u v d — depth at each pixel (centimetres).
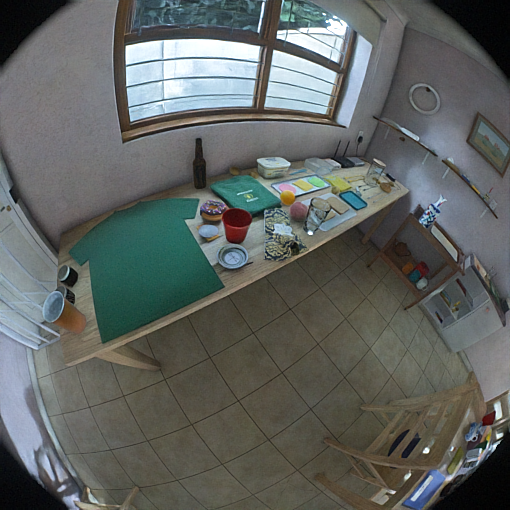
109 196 65.1
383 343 120.9
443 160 81.4
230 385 98.5
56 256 59.5
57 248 60.2
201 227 64.9
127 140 55.2
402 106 97.0
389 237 172.0
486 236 72.9
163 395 87.7
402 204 145.4
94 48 18.4
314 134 104.7
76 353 33.9
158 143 62.8
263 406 91.7
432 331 126.7
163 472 52.3
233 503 42.3
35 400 43.8
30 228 41.6
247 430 80.9
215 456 67.2
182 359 104.5
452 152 79.0
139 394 84.5
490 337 68.2
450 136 73.3
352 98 97.0
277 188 89.5
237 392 96.1
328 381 103.2
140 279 51.6
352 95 95.4
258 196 77.4
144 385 89.0
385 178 131.7
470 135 54.5
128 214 67.7
